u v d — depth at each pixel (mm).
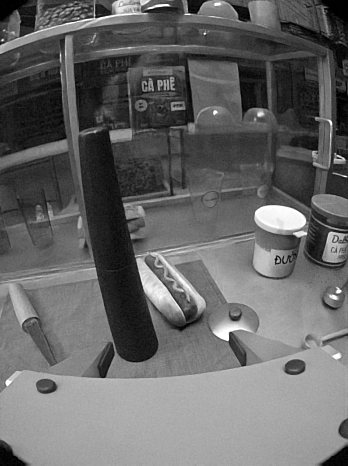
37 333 305
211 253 501
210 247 511
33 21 1105
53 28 246
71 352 299
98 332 334
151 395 51
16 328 328
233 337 134
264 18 376
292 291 382
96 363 108
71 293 411
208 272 447
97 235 210
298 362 53
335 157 1337
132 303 248
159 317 359
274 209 426
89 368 97
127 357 284
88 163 183
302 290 380
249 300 377
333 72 380
